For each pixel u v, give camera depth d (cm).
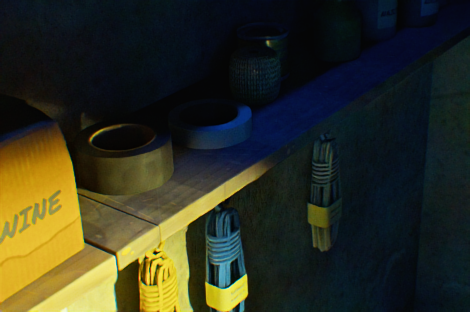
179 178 91.2
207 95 114.9
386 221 196.5
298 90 115.2
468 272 213.2
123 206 85.7
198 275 134.1
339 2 123.3
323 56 126.1
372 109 174.1
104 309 116.1
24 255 71.1
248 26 121.6
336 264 178.5
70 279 73.4
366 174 179.9
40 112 72.9
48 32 94.9
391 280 209.4
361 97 112.6
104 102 105.6
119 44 105.2
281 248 155.6
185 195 87.3
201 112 105.8
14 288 71.2
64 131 101.0
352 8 123.8
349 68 122.9
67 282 72.9
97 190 88.5
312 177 148.7
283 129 102.6
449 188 207.0
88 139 90.7
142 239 79.8
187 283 132.0
